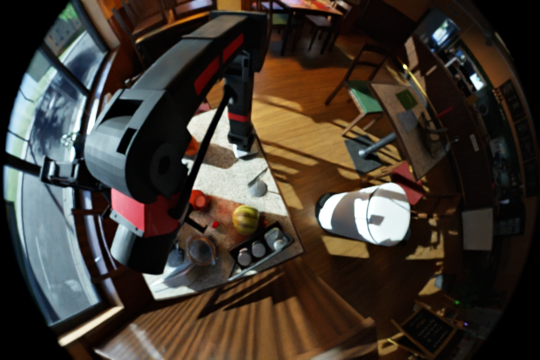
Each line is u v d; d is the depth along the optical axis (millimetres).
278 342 299
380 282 1239
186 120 115
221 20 125
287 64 1641
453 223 1553
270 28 1251
